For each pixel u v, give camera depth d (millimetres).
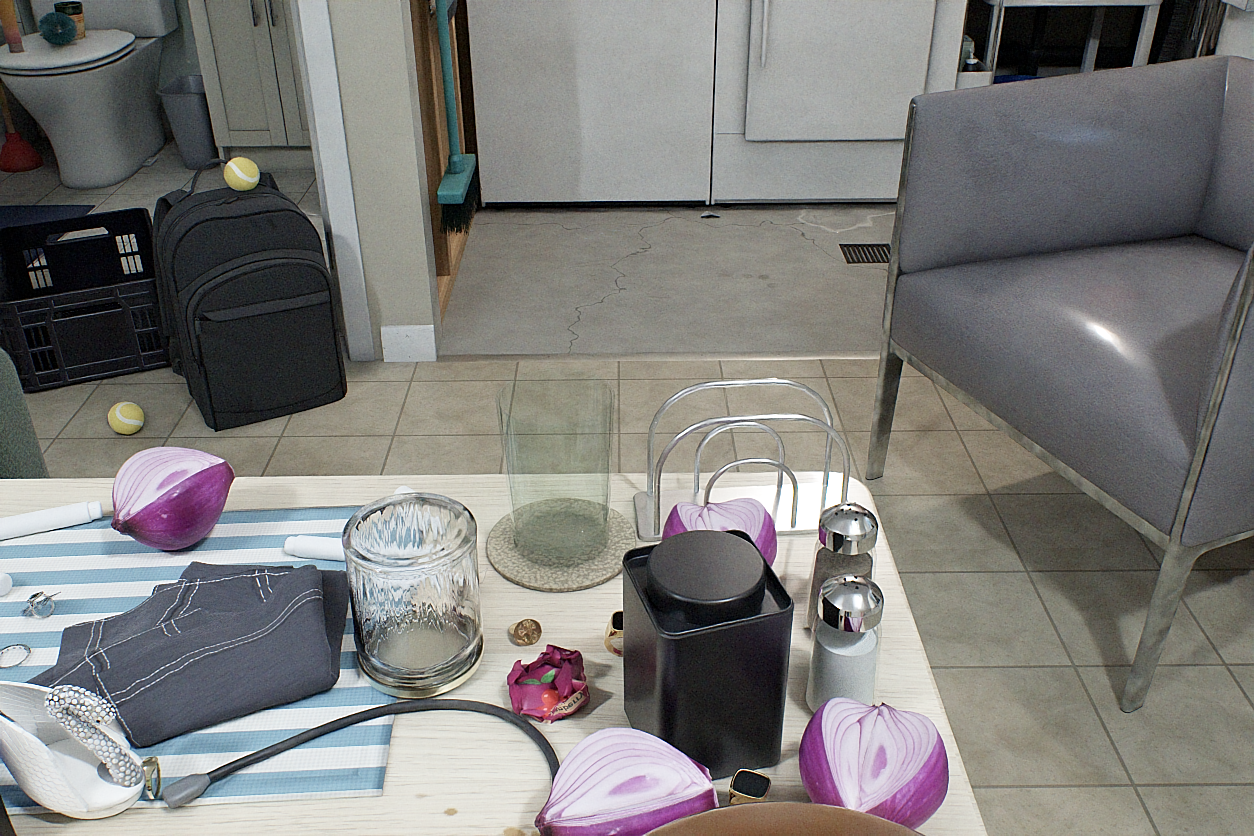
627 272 3008
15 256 2761
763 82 3173
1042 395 1650
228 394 2284
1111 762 1553
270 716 626
